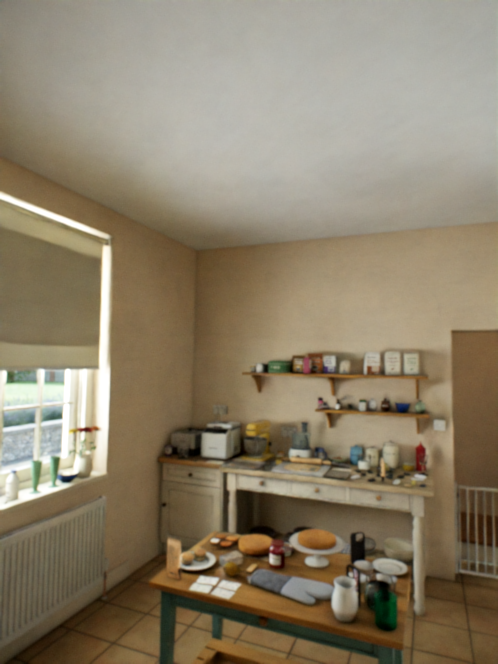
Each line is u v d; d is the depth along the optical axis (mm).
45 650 2604
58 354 2998
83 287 3231
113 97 1956
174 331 4247
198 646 2665
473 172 2675
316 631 1713
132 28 1544
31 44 1627
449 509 3567
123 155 2514
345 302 4018
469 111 2026
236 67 1745
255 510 4078
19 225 2732
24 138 2329
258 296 4354
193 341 4586
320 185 2908
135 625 2867
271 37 1580
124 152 2477
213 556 2183
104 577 3189
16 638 2478
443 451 3616
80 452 3216
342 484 3237
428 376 3558
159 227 3878
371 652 1632
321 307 4101
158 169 2695
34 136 2307
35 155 2525
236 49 1644
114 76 1809
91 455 3279
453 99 1936
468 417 4646
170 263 4200
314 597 1836
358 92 1897
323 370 3970
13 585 2466
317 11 1458
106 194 3114
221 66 1740
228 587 1919
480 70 1740
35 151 2476
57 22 1519
